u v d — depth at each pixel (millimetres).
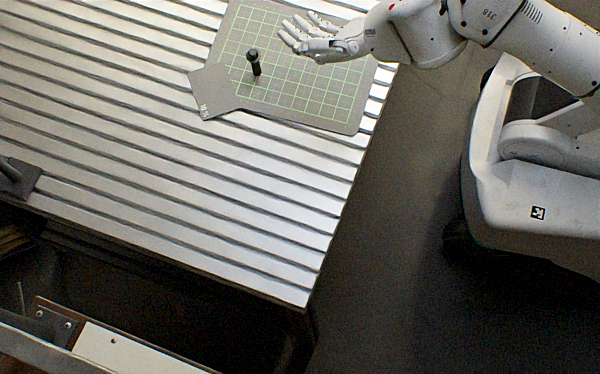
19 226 1587
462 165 1616
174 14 1257
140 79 1213
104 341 1003
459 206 1841
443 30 844
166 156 1166
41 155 1171
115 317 1781
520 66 1512
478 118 1577
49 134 1191
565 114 1338
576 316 1729
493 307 1745
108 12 1271
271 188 1131
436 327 1734
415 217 1836
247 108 1181
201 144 1164
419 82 1975
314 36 1032
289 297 1067
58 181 1153
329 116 1168
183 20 1259
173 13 1257
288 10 1245
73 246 1620
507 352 1706
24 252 1825
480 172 1510
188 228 1115
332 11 1244
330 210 1113
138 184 1145
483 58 1992
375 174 1884
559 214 1432
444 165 1884
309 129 1166
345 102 1176
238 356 1732
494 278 1771
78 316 1019
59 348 594
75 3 1288
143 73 1218
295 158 1148
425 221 1831
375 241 1818
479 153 1547
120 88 1222
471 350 1711
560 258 1526
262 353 1732
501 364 1697
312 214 1112
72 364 588
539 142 1402
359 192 1868
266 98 1186
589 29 855
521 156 1485
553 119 1369
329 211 1113
